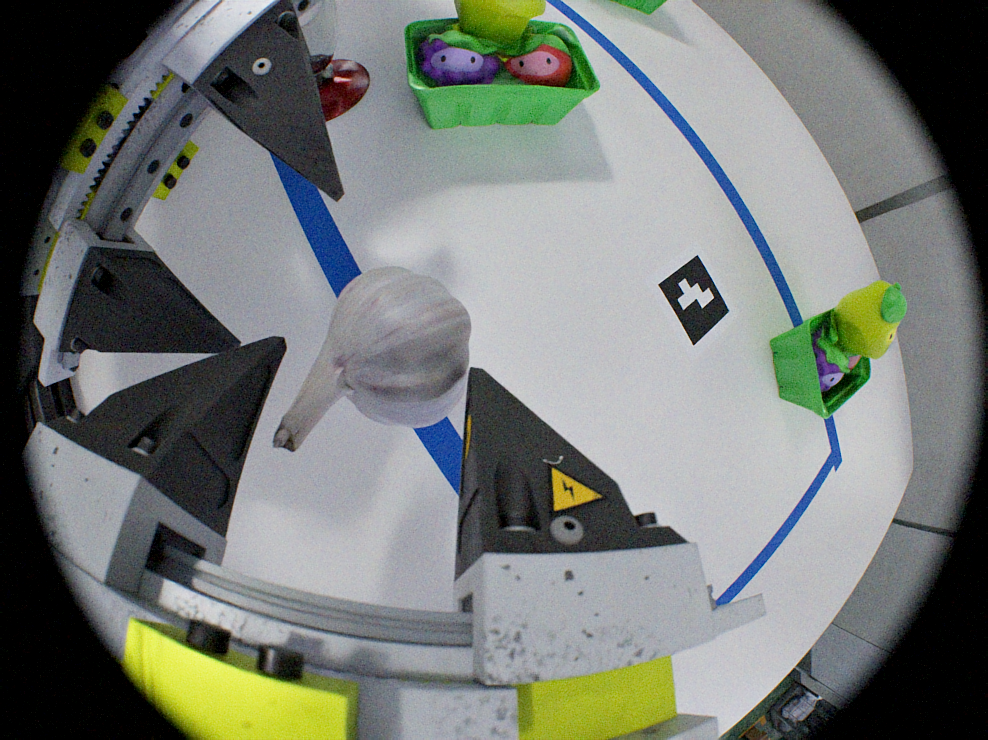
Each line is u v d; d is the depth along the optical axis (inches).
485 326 7.38
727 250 8.73
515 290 7.54
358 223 7.06
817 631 9.23
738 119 9.60
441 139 7.50
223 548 2.36
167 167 3.15
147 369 5.87
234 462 2.71
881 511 10.44
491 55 5.80
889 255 14.23
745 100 9.92
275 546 6.25
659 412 7.95
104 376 5.49
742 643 8.23
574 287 7.78
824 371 6.82
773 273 9.08
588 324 7.77
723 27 15.05
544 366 7.54
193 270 6.26
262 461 6.37
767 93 10.47
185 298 3.41
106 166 1.99
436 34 5.47
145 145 2.31
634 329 7.97
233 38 1.98
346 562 6.53
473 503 2.63
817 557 9.08
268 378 3.45
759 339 8.74
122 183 2.31
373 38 7.37
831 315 6.98
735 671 8.17
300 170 3.29
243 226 6.56
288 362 6.63
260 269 6.61
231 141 6.52
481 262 7.46
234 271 6.48
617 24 9.03
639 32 9.19
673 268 8.29
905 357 15.63
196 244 6.29
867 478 10.00
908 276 13.20
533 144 7.89
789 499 8.74
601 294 7.88
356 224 7.05
